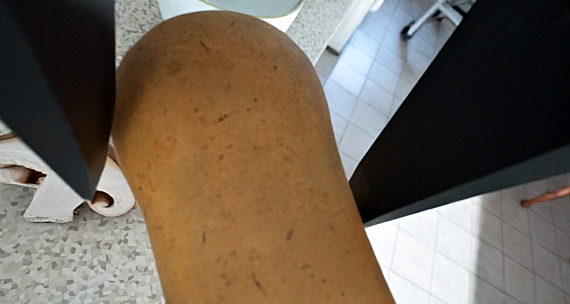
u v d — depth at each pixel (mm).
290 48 66
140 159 58
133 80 58
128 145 60
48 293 116
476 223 1478
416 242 1283
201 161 54
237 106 55
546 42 55
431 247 1301
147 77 56
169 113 54
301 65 66
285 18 143
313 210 55
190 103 54
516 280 1399
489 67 62
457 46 70
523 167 54
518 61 58
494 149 57
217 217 52
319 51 251
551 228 1688
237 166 53
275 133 57
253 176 53
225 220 51
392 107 1661
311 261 50
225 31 59
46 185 116
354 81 1643
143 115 56
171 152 55
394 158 76
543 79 53
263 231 51
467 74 66
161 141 55
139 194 61
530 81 55
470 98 64
